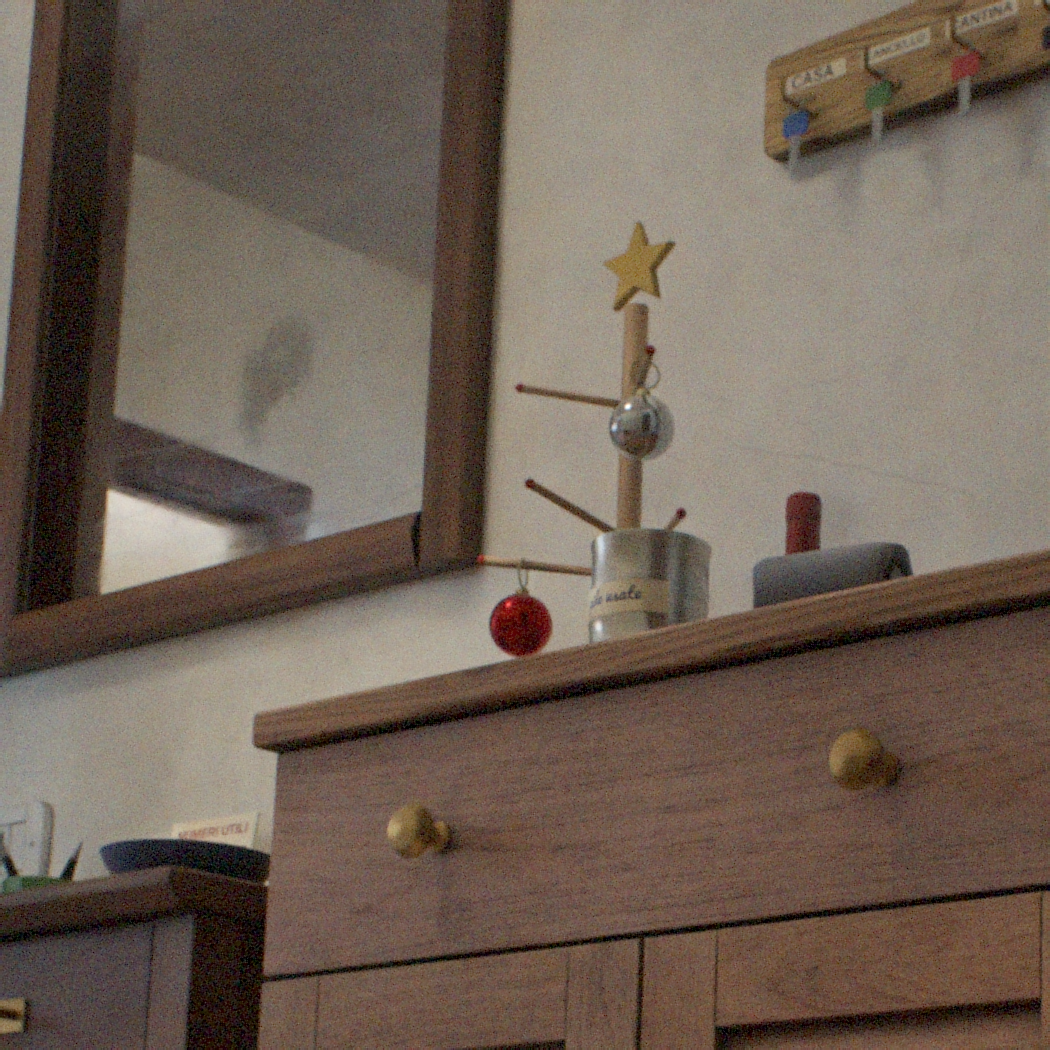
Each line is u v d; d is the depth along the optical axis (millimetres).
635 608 1670
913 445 1970
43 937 1951
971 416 1941
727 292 2110
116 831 2479
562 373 2211
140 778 2470
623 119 2214
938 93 1986
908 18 2016
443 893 1702
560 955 1631
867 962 1486
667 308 2148
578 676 1642
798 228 2074
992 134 1971
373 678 2294
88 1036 1900
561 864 1642
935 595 1482
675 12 2196
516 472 2226
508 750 1686
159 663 2480
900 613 1495
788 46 2111
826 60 2061
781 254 2081
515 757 1681
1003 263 1945
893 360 1995
